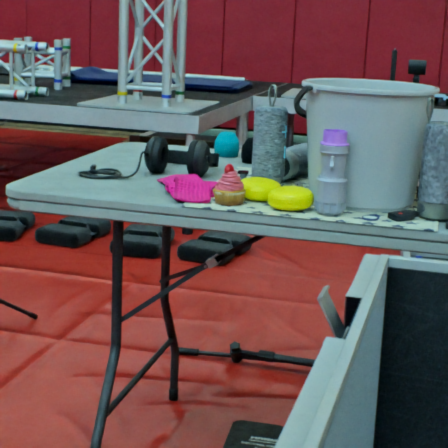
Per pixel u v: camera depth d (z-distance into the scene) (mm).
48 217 4759
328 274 3955
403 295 848
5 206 4966
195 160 2029
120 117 4451
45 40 8102
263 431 2430
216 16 7680
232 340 3110
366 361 715
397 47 7372
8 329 3114
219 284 3737
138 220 1790
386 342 862
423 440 873
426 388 861
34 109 4554
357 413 681
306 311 3450
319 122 1774
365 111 1711
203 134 7783
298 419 515
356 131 1727
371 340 743
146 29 7854
